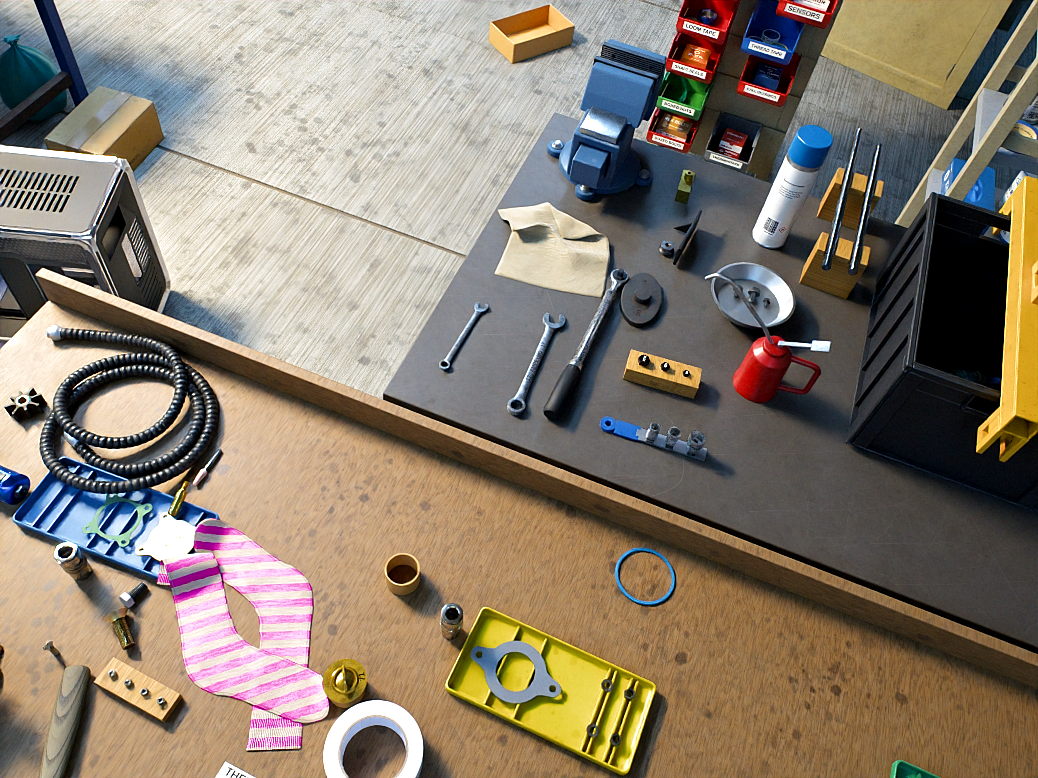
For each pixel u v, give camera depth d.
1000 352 1.504
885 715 1.126
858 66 3.587
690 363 1.437
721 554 1.205
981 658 1.160
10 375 1.291
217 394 1.308
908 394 1.232
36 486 1.192
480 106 3.212
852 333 1.514
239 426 1.279
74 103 2.935
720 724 1.098
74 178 2.101
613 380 1.400
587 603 1.174
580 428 1.339
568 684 1.103
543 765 1.048
